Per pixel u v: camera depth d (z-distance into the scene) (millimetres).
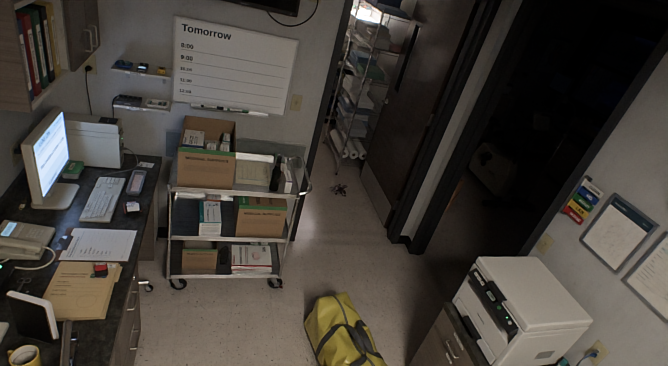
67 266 1657
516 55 2607
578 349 1948
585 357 1849
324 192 4079
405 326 2852
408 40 3614
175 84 2326
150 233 2614
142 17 2088
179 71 2288
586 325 1779
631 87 1772
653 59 1688
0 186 1827
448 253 3745
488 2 2558
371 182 4186
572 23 6252
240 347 2378
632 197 1750
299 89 2548
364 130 4250
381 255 3460
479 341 1918
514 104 6688
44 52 1507
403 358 2616
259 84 2453
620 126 1823
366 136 4372
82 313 1500
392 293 3101
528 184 5693
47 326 1339
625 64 5784
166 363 2181
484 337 1889
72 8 1646
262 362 2334
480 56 2729
